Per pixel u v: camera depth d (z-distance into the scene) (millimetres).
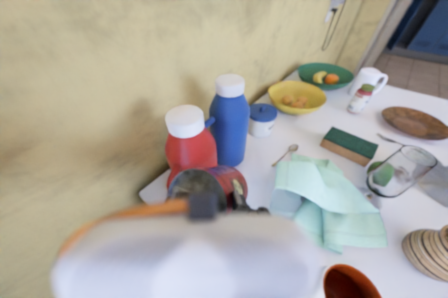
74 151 344
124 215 74
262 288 60
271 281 61
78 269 53
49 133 301
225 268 56
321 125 717
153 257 56
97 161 389
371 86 687
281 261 57
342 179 475
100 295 56
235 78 416
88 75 305
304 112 699
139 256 55
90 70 304
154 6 334
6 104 248
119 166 439
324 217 433
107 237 60
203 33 447
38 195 331
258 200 497
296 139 663
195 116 316
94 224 76
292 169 446
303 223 438
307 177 427
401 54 3109
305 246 60
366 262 392
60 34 257
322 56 1450
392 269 383
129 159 452
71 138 330
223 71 576
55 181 343
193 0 387
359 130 693
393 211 470
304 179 425
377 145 572
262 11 587
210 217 67
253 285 58
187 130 306
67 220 399
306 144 645
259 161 593
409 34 3187
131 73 358
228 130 456
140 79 378
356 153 561
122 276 54
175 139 328
